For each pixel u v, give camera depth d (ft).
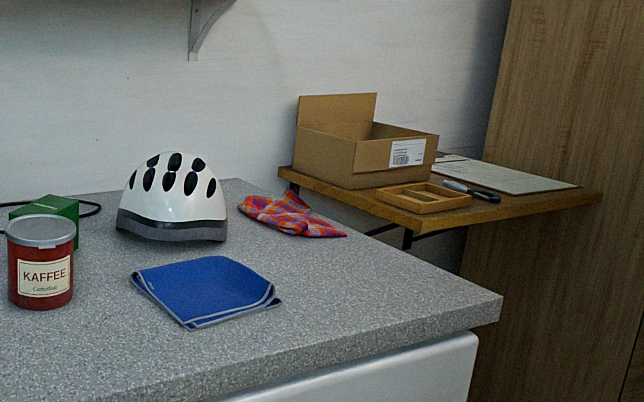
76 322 2.298
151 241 3.139
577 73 4.264
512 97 4.713
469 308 2.490
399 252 3.039
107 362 2.035
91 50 3.742
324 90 4.543
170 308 2.373
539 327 4.636
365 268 2.837
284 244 3.124
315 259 2.935
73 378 1.942
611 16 4.043
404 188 3.787
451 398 2.612
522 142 4.663
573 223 4.356
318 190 4.128
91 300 2.478
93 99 3.829
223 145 4.307
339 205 4.900
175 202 2.922
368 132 4.649
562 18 4.331
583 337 4.344
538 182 4.137
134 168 4.070
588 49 4.187
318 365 2.214
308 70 4.437
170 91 4.031
